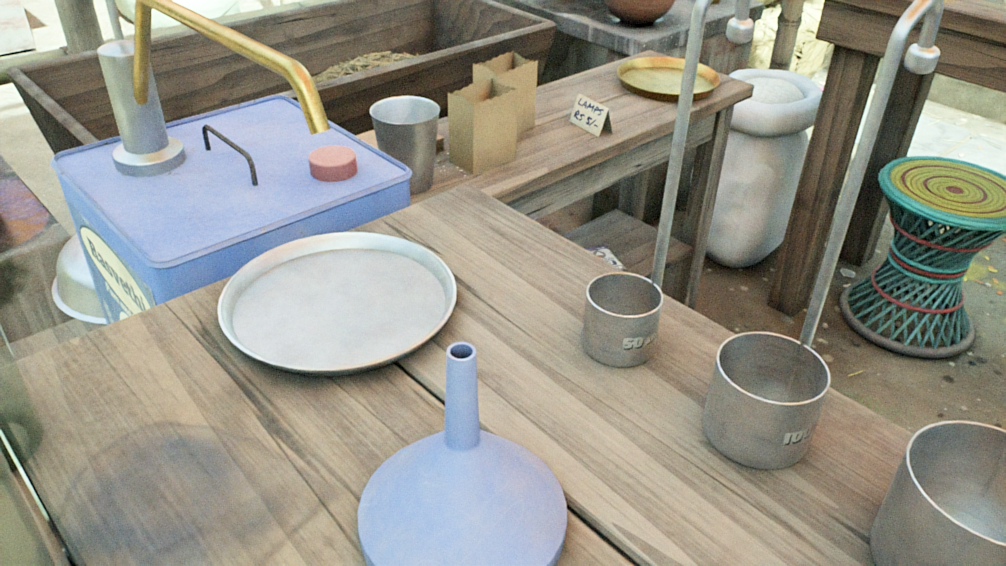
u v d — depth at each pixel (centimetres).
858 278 203.8
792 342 43.5
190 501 39.5
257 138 76.7
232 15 206.1
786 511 39.9
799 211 176.7
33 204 121.8
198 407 44.9
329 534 38.1
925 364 176.6
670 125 144.8
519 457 37.8
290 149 75.0
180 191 67.9
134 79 65.1
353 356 48.3
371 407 45.2
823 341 182.4
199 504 39.4
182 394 45.7
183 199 66.8
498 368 48.2
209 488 40.2
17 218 118.3
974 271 207.8
